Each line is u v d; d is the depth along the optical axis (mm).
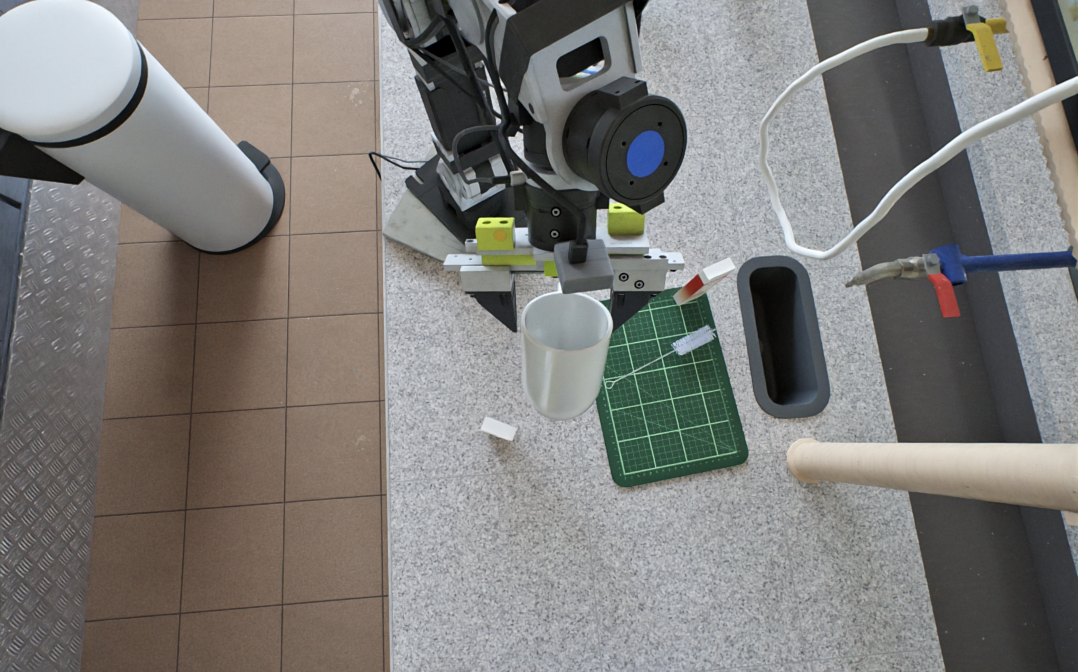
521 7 296
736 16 955
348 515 1590
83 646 1495
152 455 1605
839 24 1078
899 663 746
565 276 347
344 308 1718
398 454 779
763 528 776
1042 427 846
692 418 802
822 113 921
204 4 1928
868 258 977
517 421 795
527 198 391
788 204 883
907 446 581
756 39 946
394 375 802
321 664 1507
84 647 1494
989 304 925
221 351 1676
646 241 413
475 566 752
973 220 945
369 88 1883
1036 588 869
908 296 964
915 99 1049
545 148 359
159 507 1576
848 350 836
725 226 871
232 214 1580
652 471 784
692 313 836
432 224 837
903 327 952
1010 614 859
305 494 1598
